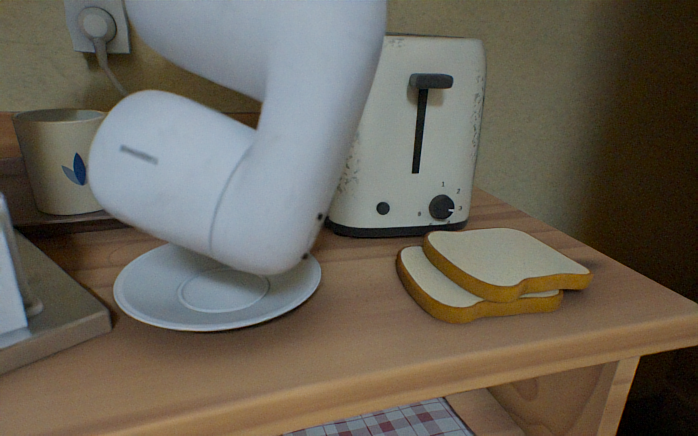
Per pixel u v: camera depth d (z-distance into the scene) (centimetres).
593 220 106.9
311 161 22.0
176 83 69.0
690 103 102.6
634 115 99.0
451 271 38.2
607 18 88.2
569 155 97.6
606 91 94.4
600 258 46.8
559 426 52.3
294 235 24.1
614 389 45.5
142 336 32.4
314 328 33.8
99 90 66.3
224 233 23.7
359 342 32.6
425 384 31.4
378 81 42.0
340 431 55.4
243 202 22.9
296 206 22.9
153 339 32.1
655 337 37.5
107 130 23.6
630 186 106.4
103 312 31.9
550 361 34.6
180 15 20.7
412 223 47.7
